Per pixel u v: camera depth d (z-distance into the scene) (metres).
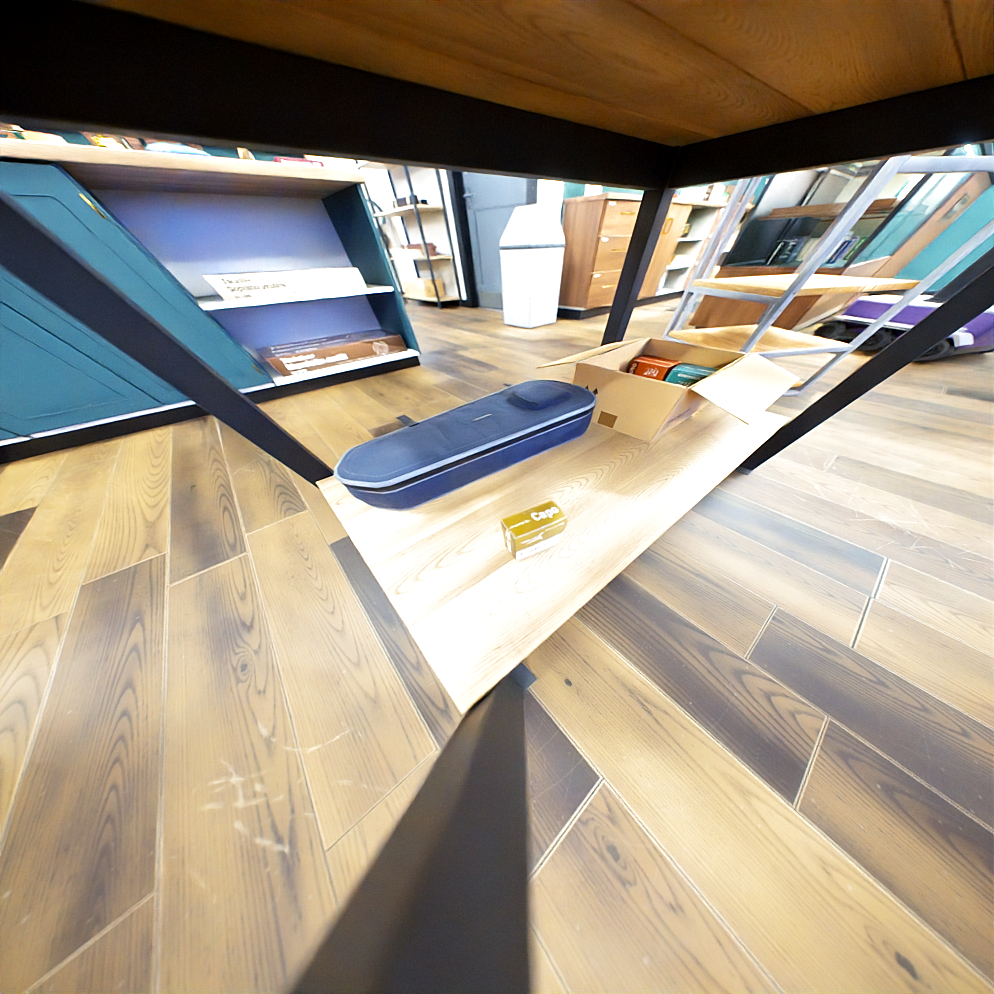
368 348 1.382
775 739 0.362
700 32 0.223
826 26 0.222
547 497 0.474
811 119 0.387
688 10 0.201
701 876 0.286
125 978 0.255
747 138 0.433
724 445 0.576
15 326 0.742
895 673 0.412
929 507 0.657
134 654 0.466
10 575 0.594
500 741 0.179
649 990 0.243
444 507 0.464
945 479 0.729
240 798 0.337
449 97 0.292
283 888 0.288
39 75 0.181
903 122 0.347
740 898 0.276
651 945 0.259
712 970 0.249
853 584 0.519
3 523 0.717
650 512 0.440
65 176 0.653
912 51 0.257
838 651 0.436
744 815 0.315
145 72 0.199
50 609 0.532
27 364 0.795
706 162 0.477
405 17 0.197
